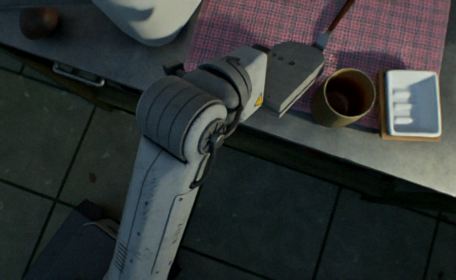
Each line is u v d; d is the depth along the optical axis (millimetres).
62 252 1245
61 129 1456
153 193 317
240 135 1237
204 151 307
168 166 312
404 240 1360
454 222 1370
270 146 1229
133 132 1449
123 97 1267
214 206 1394
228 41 593
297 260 1355
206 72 333
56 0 466
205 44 593
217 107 296
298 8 601
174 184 316
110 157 1433
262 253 1362
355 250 1357
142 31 508
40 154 1440
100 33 603
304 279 1344
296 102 574
